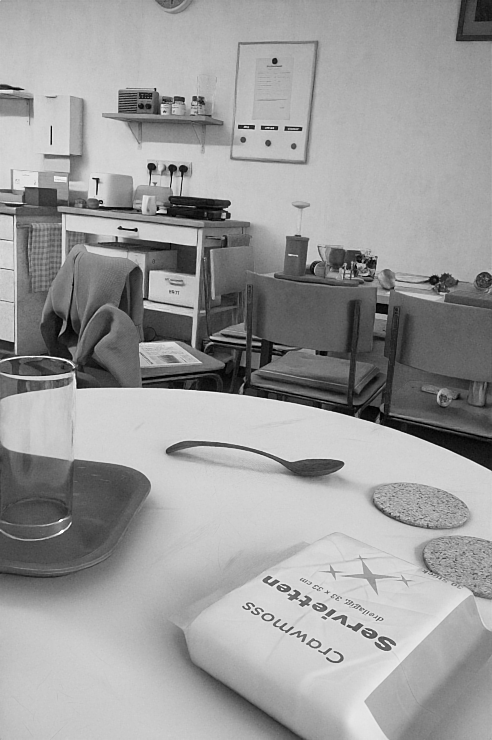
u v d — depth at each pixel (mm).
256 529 602
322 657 377
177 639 447
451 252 3238
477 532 631
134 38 3761
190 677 413
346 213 3426
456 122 3116
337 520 632
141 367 2210
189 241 3273
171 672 416
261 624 402
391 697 367
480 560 571
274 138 3502
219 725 378
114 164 3980
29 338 3900
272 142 3511
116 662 421
